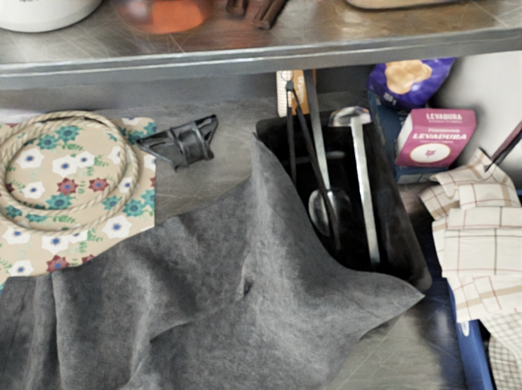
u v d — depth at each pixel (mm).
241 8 408
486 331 721
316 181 845
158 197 833
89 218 813
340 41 401
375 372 705
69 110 909
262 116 911
